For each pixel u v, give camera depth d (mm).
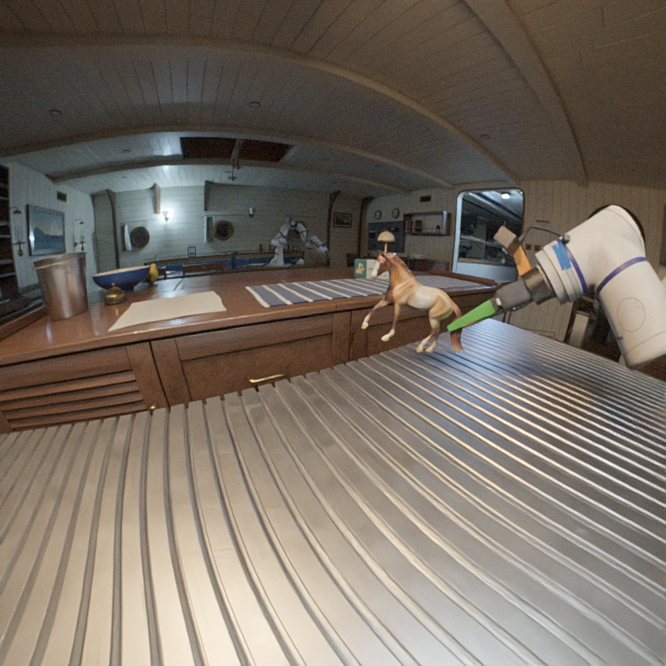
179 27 400
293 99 1251
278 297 656
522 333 745
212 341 472
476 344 643
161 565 107
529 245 2435
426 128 1607
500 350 601
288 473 247
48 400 263
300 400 391
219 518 176
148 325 407
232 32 532
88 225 2197
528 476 218
